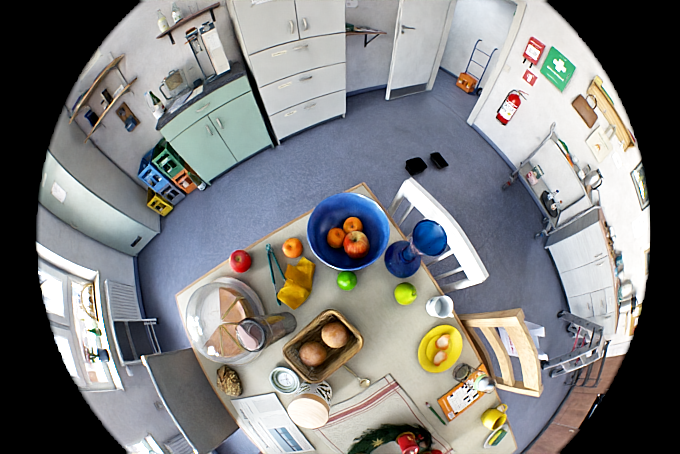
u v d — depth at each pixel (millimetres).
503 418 266
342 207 596
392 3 899
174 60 594
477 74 2081
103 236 754
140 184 1212
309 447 340
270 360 471
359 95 2056
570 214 1035
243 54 894
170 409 224
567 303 1022
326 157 1654
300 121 1593
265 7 491
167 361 361
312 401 321
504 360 379
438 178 1575
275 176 1591
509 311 350
